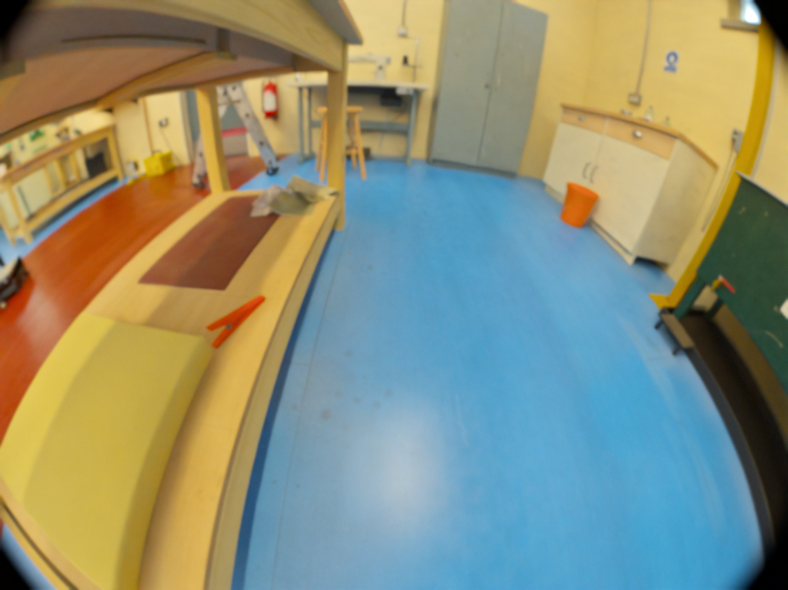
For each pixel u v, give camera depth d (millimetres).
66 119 1553
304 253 677
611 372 664
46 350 459
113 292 492
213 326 407
